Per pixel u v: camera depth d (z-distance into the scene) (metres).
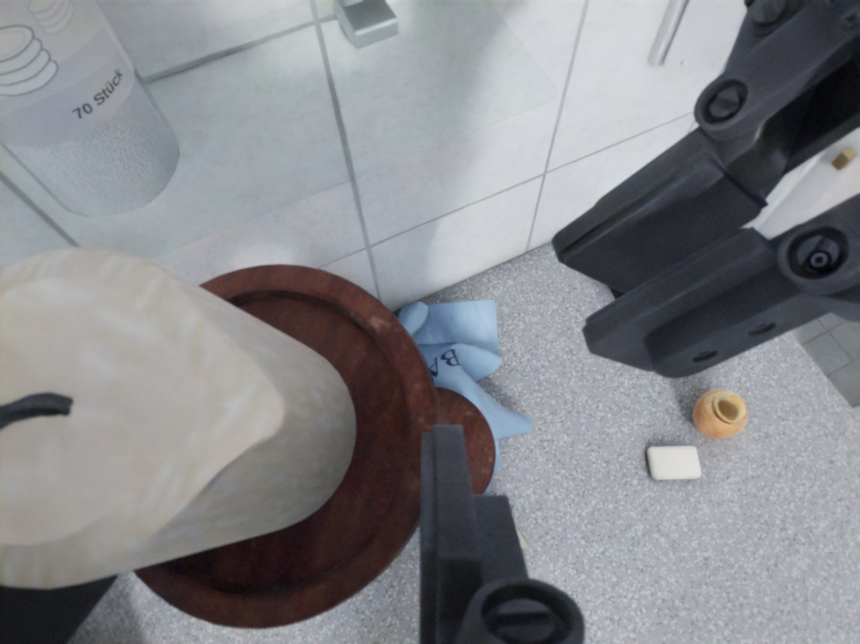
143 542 0.061
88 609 0.097
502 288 0.717
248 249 0.486
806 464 0.624
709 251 0.108
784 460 0.626
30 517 0.061
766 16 0.117
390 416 0.118
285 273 0.123
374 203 0.512
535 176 0.599
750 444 0.633
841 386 1.543
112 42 0.212
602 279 0.145
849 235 0.093
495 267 0.729
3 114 0.198
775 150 0.120
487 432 0.326
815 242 0.097
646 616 0.564
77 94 0.203
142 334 0.065
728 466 0.624
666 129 0.642
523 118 0.508
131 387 0.066
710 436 0.608
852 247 0.093
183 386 0.066
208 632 0.561
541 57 0.453
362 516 0.114
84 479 0.062
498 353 0.670
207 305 0.070
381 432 0.118
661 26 0.484
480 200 0.591
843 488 0.613
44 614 0.085
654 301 0.114
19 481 0.063
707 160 0.115
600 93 0.528
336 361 0.123
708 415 0.591
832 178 0.597
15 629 0.079
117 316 0.066
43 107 0.199
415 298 0.710
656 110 0.598
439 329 0.690
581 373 0.669
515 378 0.668
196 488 0.063
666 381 0.664
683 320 0.117
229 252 0.478
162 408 0.065
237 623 0.107
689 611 0.565
